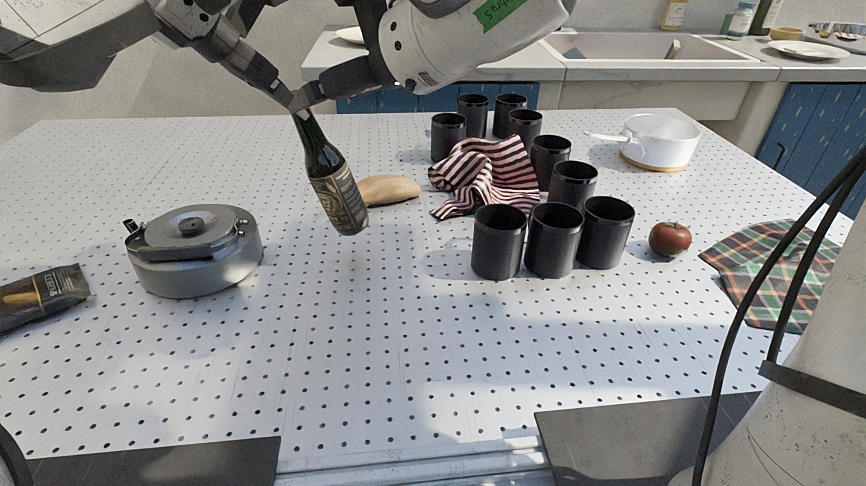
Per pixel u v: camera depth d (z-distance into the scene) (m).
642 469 0.440
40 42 0.320
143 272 0.645
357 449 0.488
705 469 0.371
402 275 0.724
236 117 1.259
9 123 1.962
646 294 0.705
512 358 0.593
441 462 0.448
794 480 0.279
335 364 0.579
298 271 0.726
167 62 1.865
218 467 0.432
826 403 0.253
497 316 0.655
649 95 1.532
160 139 1.128
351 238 0.803
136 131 1.164
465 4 0.358
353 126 1.225
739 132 1.609
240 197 0.909
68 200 0.885
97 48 0.344
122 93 1.923
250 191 0.929
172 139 1.129
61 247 0.763
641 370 0.582
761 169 1.067
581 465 0.442
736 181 1.015
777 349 0.337
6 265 0.722
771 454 0.293
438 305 0.670
